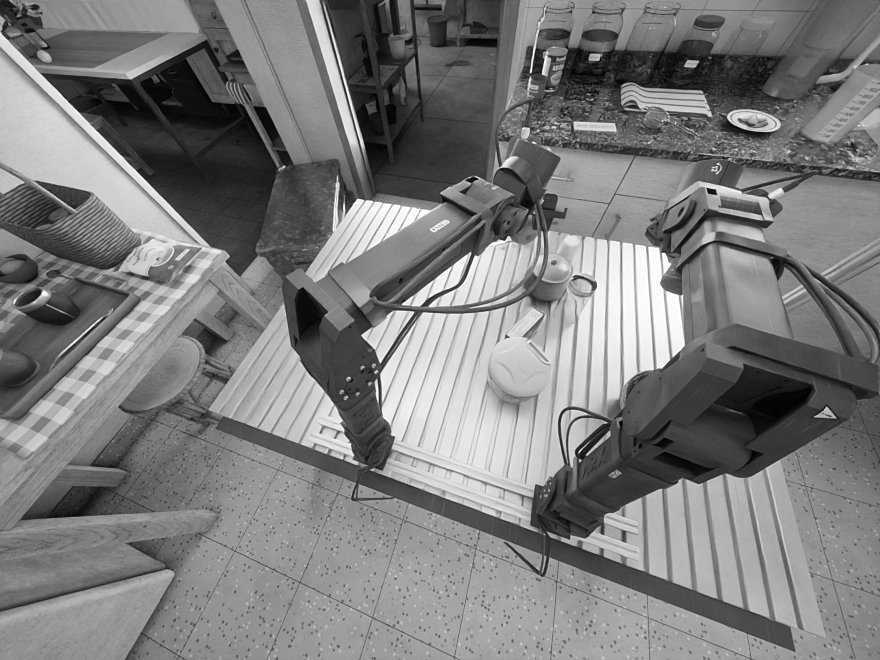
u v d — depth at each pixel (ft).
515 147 1.202
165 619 3.391
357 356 0.871
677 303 2.551
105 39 7.305
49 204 2.991
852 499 3.640
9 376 2.168
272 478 4.113
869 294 3.471
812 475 3.794
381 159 8.278
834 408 0.612
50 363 2.366
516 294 2.693
